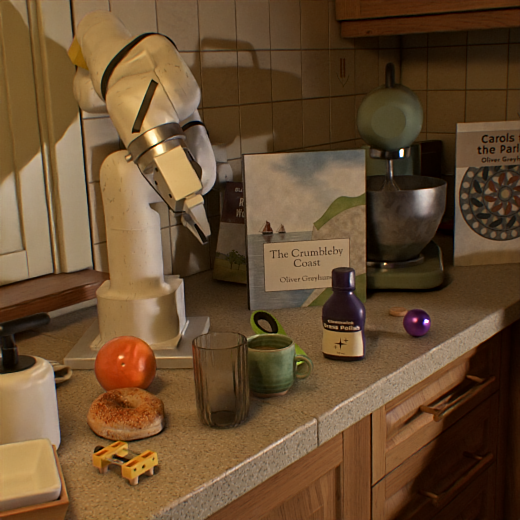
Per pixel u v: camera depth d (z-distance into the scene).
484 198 1.619
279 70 1.782
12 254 1.330
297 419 0.963
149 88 1.034
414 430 1.252
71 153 1.372
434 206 1.447
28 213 1.344
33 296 1.263
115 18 1.201
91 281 1.340
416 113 1.399
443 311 1.356
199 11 1.571
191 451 0.892
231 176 1.616
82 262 1.420
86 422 0.976
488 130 1.587
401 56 2.173
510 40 1.966
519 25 1.656
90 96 1.246
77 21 1.356
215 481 0.832
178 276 1.276
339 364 1.134
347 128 2.016
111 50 1.112
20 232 1.346
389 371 1.102
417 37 2.123
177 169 1.018
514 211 1.633
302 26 1.825
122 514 0.770
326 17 1.890
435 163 2.112
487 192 1.617
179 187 1.015
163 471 0.850
